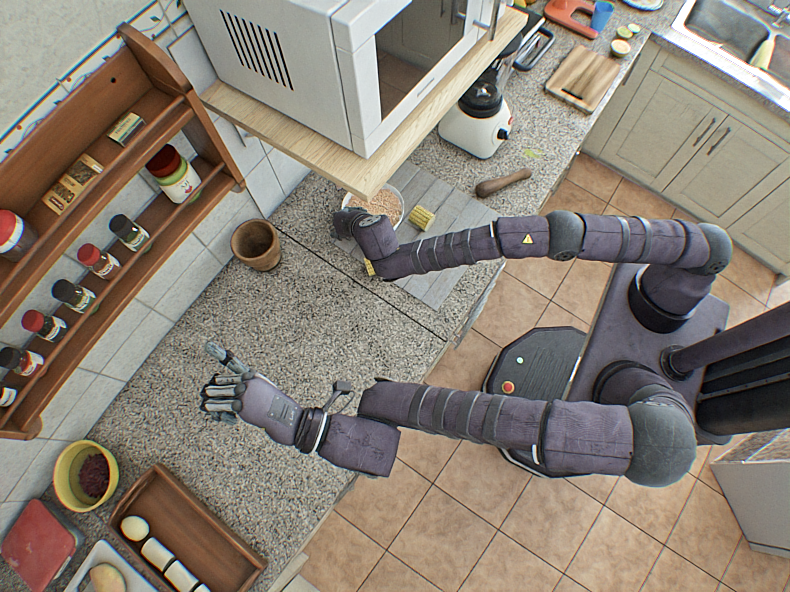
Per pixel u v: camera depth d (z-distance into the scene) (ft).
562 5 4.824
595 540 5.618
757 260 6.900
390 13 1.683
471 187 4.109
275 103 2.386
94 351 3.057
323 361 3.601
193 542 3.123
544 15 4.884
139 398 3.536
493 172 4.159
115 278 2.397
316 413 1.915
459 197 4.063
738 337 2.374
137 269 2.592
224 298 3.815
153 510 3.206
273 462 3.343
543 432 1.562
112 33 1.903
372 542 5.735
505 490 5.905
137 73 2.103
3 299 1.840
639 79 5.642
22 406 2.320
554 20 4.837
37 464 3.066
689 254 2.663
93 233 2.513
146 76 2.160
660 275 3.062
